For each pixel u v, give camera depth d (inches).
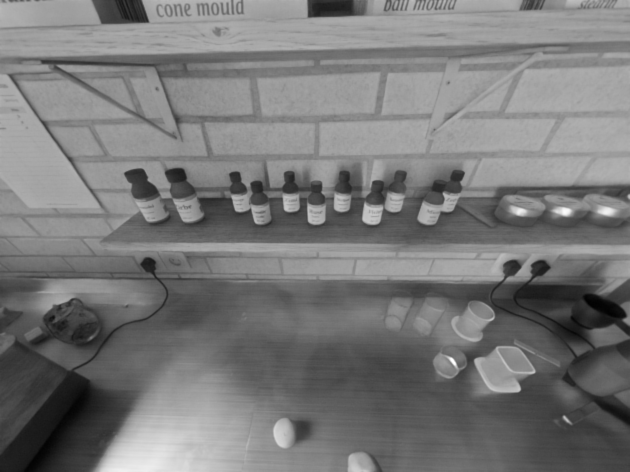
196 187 22.09
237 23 7.58
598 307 26.75
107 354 25.37
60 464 18.24
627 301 31.00
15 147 19.76
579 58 15.12
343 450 18.59
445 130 18.10
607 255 25.84
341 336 26.56
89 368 24.19
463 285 29.01
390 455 18.30
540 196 21.45
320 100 17.03
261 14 8.81
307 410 20.83
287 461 18.13
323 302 30.50
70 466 18.14
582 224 17.52
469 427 19.63
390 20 7.42
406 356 24.57
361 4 10.23
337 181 21.13
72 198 22.89
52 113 18.15
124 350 25.70
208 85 16.65
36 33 7.90
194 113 17.85
